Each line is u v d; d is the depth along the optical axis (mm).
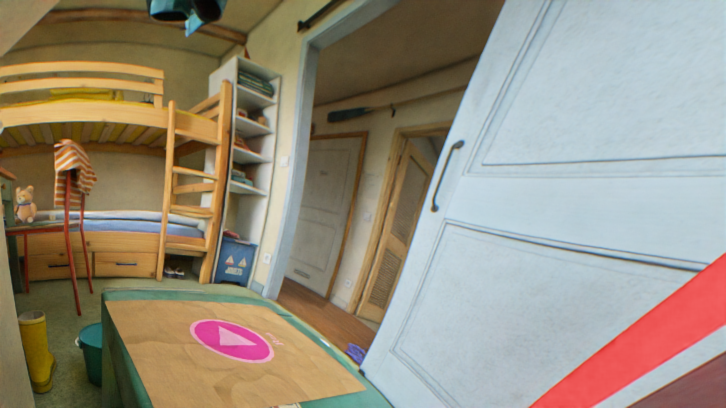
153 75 673
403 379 631
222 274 1701
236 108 822
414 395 575
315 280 2188
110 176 1815
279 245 1334
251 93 687
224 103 774
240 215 1621
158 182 1882
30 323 558
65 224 853
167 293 414
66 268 1572
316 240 1976
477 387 275
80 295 1371
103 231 1432
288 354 270
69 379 767
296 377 232
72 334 993
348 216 1404
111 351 342
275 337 304
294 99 581
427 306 444
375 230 1165
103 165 1731
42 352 629
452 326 349
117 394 331
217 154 1053
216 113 901
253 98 736
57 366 819
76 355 871
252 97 729
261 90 660
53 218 1450
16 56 770
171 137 968
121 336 278
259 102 759
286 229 1239
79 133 1297
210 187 1326
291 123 723
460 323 312
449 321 357
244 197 1492
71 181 809
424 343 496
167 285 1597
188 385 214
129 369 238
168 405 193
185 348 263
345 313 1788
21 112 797
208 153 1263
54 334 993
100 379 709
